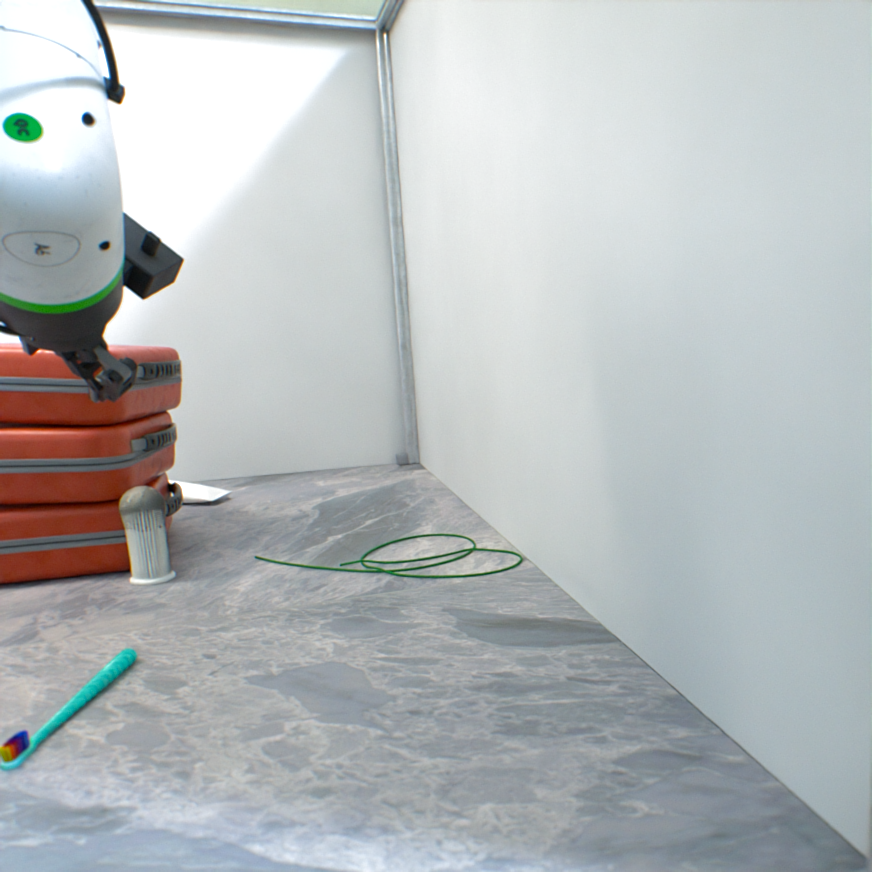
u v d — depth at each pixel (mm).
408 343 1514
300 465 1507
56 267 579
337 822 478
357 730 582
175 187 1356
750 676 524
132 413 956
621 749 547
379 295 1500
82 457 901
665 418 597
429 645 724
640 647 682
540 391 854
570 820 474
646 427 628
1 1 537
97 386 791
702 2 495
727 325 507
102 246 596
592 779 514
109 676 662
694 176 525
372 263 1485
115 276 645
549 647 712
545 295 809
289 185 1415
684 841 453
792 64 423
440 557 975
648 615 661
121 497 939
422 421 1493
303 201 1427
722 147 492
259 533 1103
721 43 481
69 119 543
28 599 871
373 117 1441
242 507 1252
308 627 772
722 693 561
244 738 575
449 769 529
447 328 1226
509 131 861
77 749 567
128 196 1335
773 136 444
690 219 535
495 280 965
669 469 600
